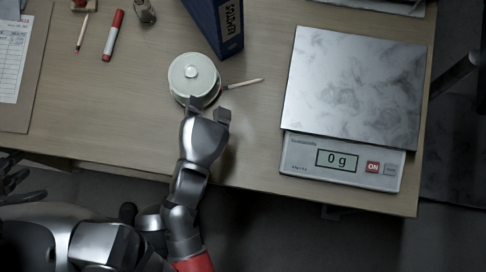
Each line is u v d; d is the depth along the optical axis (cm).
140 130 97.5
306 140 92.2
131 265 63.0
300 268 168.6
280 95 98.6
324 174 92.2
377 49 93.6
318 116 91.0
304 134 92.2
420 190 163.7
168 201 73.7
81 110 98.5
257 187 94.8
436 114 169.1
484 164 165.2
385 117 90.8
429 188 163.8
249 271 168.6
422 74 92.5
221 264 169.2
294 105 91.5
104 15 102.8
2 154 130.2
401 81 92.2
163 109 98.3
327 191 94.4
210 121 78.1
